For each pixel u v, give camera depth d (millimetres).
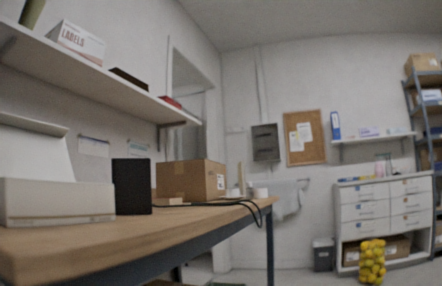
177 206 819
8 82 670
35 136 420
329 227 2489
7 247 138
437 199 1892
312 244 2523
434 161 1973
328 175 2574
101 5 1167
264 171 2822
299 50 2858
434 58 1894
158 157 1676
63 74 828
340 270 1960
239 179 1516
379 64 2491
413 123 2277
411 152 2255
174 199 1025
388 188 1902
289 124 2779
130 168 536
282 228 2664
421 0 1708
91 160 1104
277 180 2651
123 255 248
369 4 2035
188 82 4130
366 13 2200
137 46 1518
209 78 2720
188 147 3600
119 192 521
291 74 2857
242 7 2303
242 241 2792
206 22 2544
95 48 865
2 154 322
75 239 218
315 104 2720
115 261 234
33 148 401
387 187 1907
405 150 2286
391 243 1883
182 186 1215
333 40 2722
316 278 2105
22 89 739
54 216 291
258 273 2503
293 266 2539
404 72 2364
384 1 1923
